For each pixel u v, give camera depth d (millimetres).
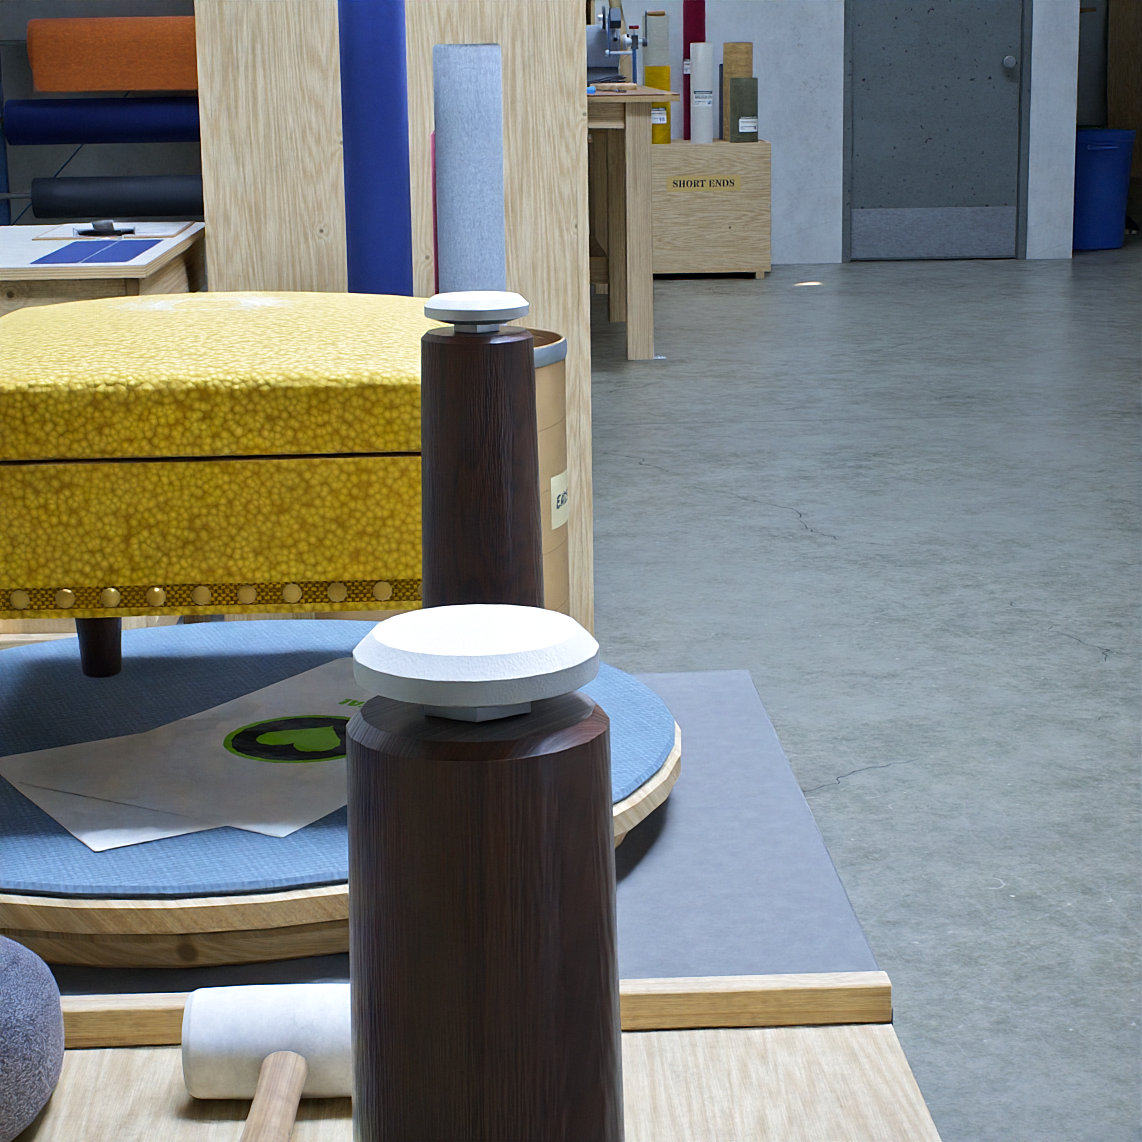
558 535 3493
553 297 3735
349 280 3456
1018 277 10454
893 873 2971
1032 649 4056
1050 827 3136
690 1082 1132
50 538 1274
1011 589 4502
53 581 1279
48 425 1262
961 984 2617
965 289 9977
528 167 3687
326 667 1648
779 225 11226
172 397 1261
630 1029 1192
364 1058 234
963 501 5372
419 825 223
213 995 1113
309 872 1242
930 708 3705
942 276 10546
